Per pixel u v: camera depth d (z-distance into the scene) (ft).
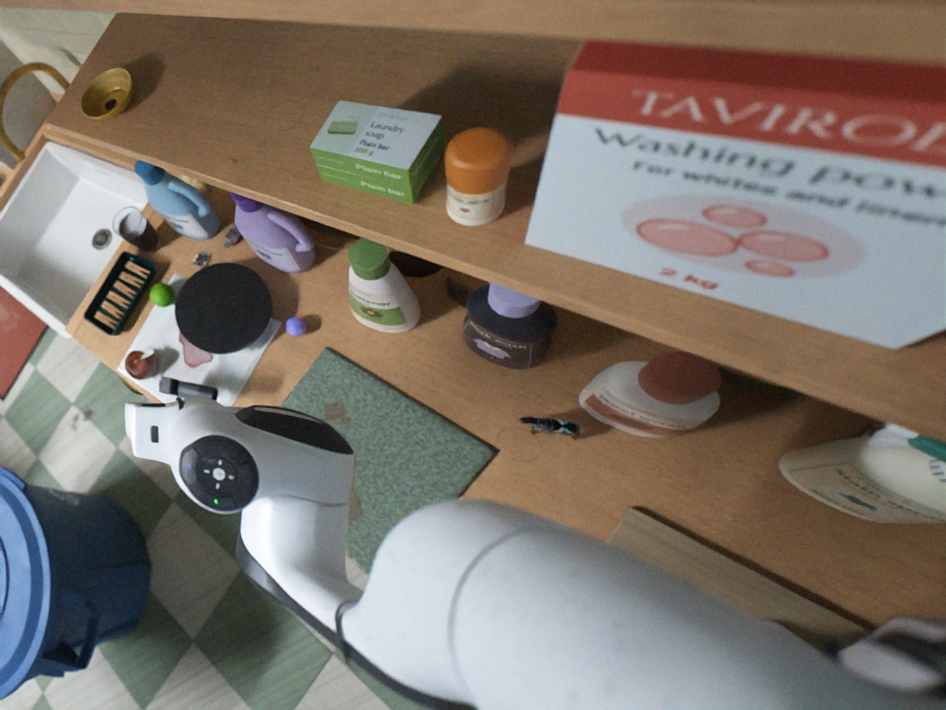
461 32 1.765
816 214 0.842
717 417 2.016
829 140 0.729
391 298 2.487
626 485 2.099
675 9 0.654
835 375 1.026
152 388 3.613
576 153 1.035
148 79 2.663
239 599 5.233
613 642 0.632
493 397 2.470
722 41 0.653
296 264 3.146
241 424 1.649
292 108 2.067
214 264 3.526
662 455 2.069
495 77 1.644
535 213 1.286
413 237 1.618
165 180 3.334
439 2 0.855
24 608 4.131
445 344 2.669
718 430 2.002
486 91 1.645
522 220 1.459
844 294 0.948
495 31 0.841
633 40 0.721
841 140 0.719
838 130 0.710
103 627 5.048
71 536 4.765
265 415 1.637
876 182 0.740
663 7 0.661
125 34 2.928
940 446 1.265
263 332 3.280
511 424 2.393
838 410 1.840
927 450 1.293
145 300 3.934
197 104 2.390
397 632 0.965
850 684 0.528
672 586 0.667
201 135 2.305
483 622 0.768
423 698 0.983
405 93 1.806
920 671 0.989
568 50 1.545
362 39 1.990
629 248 1.195
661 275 1.213
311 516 1.508
